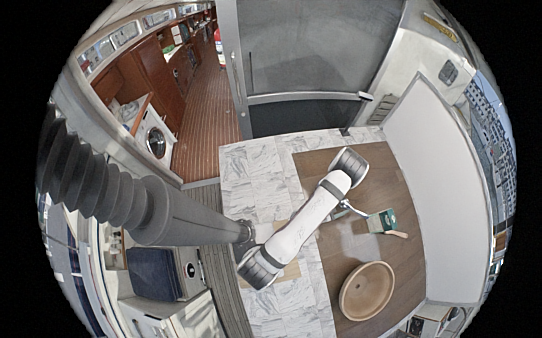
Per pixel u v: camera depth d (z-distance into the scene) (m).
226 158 0.761
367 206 0.681
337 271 0.562
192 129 1.866
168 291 0.631
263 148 0.789
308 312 0.486
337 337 0.410
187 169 1.628
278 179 0.725
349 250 0.599
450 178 0.405
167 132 1.564
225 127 1.875
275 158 0.768
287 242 0.257
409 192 0.717
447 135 0.381
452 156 0.374
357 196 0.701
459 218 0.332
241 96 0.705
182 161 1.668
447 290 0.263
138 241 0.066
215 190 1.544
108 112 0.445
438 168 0.487
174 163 1.655
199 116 1.966
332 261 0.581
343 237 0.623
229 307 1.081
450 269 0.311
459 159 0.328
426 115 0.488
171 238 0.084
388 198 0.700
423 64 0.479
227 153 0.772
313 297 0.517
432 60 0.401
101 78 0.401
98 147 0.563
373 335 0.380
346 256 0.588
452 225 0.379
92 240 0.377
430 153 0.530
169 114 1.547
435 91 0.353
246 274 0.271
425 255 0.553
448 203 0.423
